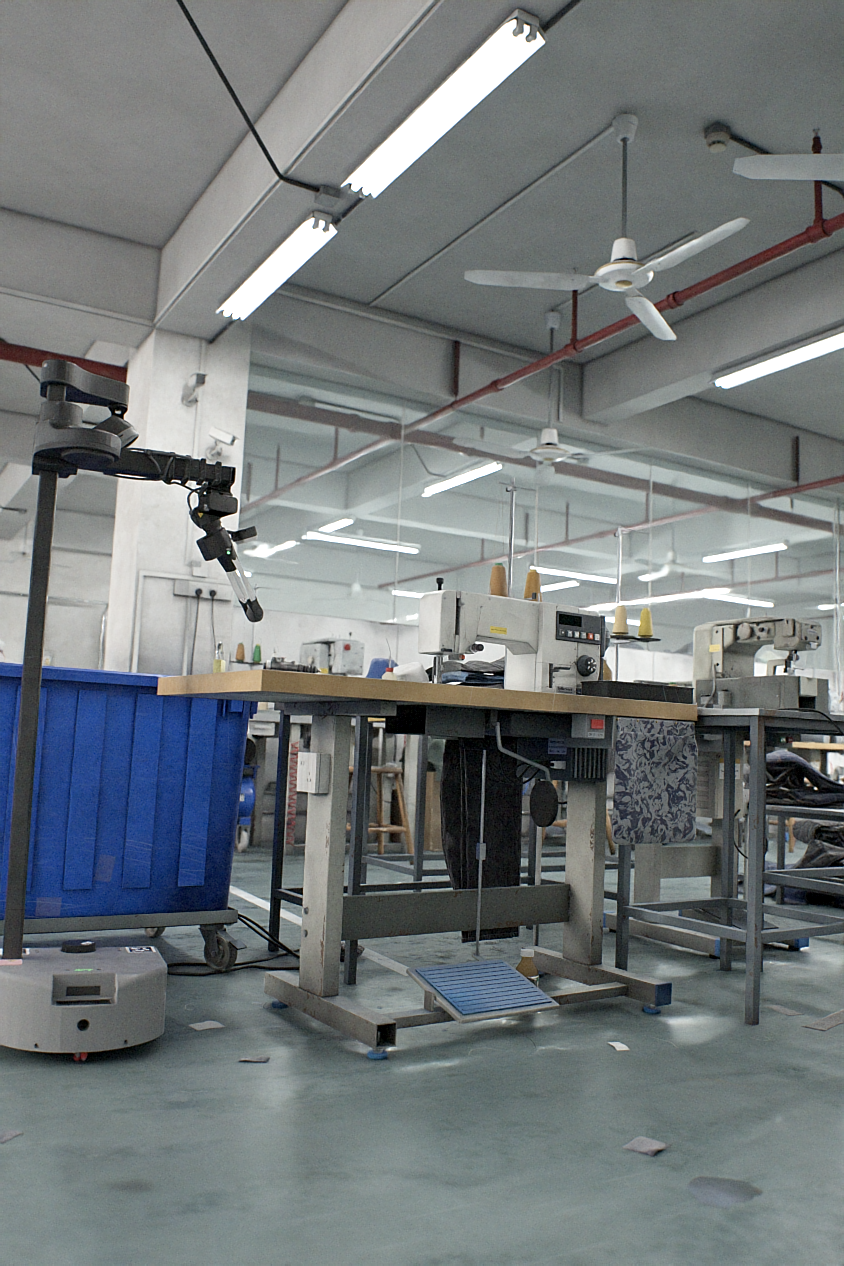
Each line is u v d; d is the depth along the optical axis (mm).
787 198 5201
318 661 5963
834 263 5718
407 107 3796
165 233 5875
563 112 4583
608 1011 2486
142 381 6149
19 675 2450
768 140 4705
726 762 3067
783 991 2751
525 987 2332
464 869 2689
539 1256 1248
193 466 2220
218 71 4012
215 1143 1565
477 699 2195
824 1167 1548
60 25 4094
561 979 2821
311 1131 1635
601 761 2649
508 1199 1411
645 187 5178
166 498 5980
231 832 2784
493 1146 1604
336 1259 1220
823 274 5780
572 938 2720
